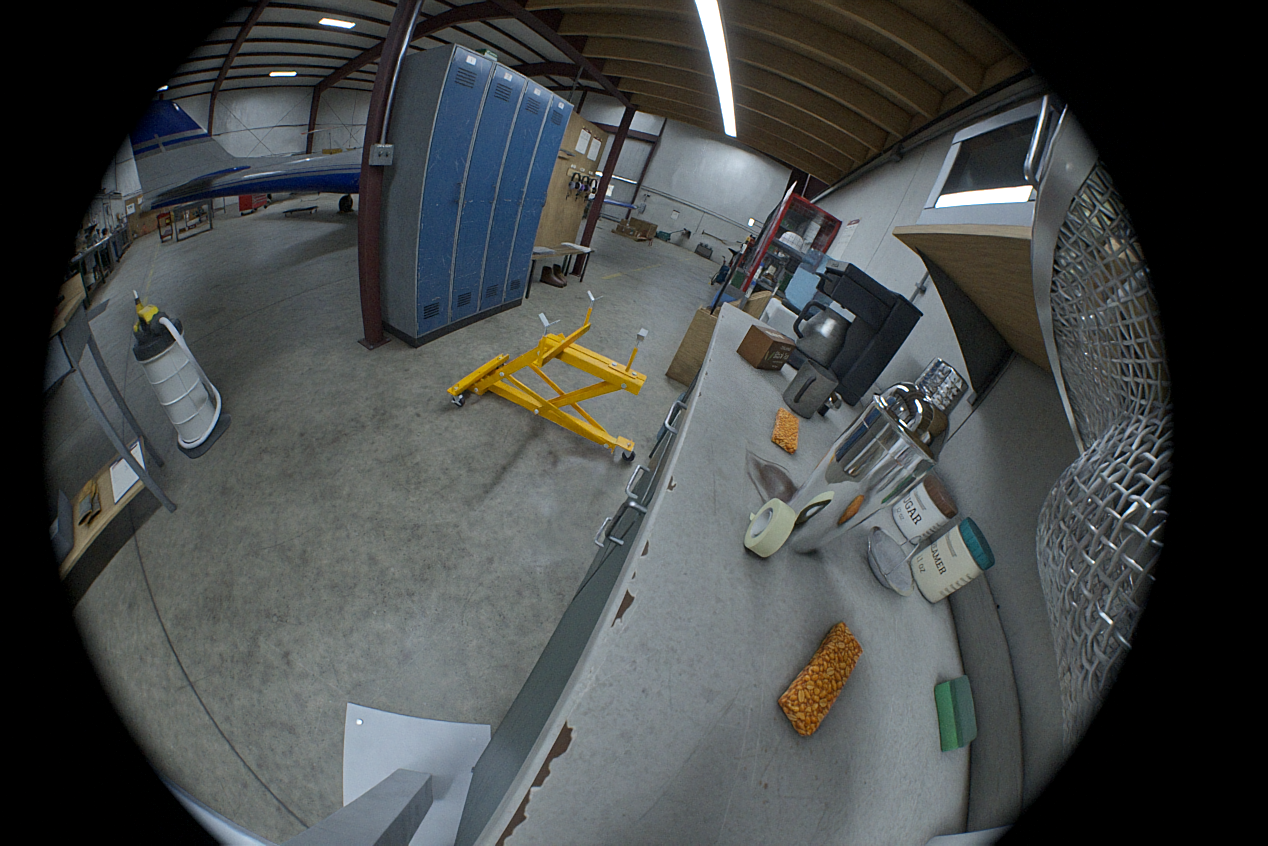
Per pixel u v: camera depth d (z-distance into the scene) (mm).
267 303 1613
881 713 155
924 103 439
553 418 1624
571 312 2895
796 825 83
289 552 727
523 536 1160
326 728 415
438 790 422
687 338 2266
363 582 799
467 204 1455
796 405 551
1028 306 156
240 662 382
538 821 83
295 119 5829
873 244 1122
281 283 1887
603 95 10601
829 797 98
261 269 1982
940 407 161
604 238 7839
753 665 188
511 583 1007
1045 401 208
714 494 317
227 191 1301
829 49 502
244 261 2023
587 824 87
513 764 209
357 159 3009
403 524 1010
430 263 1497
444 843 292
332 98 6653
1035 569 157
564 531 1235
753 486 347
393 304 1644
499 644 838
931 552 299
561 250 3043
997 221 132
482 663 773
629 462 1646
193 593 394
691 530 273
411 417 1386
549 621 949
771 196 11224
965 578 234
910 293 748
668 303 4268
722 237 13355
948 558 263
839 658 187
